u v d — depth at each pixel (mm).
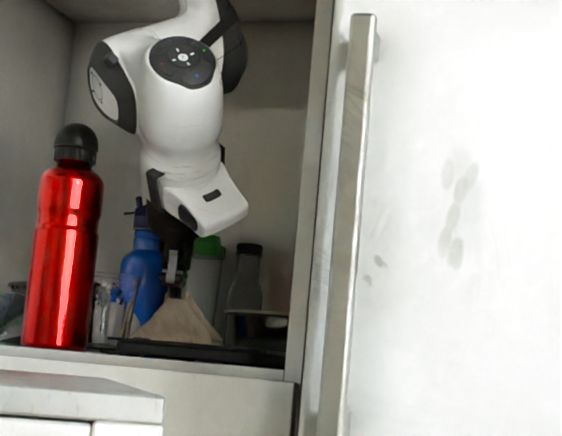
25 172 1680
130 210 1736
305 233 1089
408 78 933
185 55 1110
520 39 912
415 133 924
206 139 1140
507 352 876
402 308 905
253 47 1720
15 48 1635
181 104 1099
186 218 1178
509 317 880
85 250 1210
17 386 583
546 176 889
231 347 1134
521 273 882
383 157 929
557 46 902
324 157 946
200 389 1073
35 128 1703
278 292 1648
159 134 1128
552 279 875
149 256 1476
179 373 1082
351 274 876
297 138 1677
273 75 1704
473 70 919
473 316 888
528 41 910
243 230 1678
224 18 1197
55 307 1189
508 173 898
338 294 876
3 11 1599
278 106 1694
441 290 898
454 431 878
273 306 1647
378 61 943
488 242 893
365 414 900
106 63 1146
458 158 911
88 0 1691
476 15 925
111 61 1141
